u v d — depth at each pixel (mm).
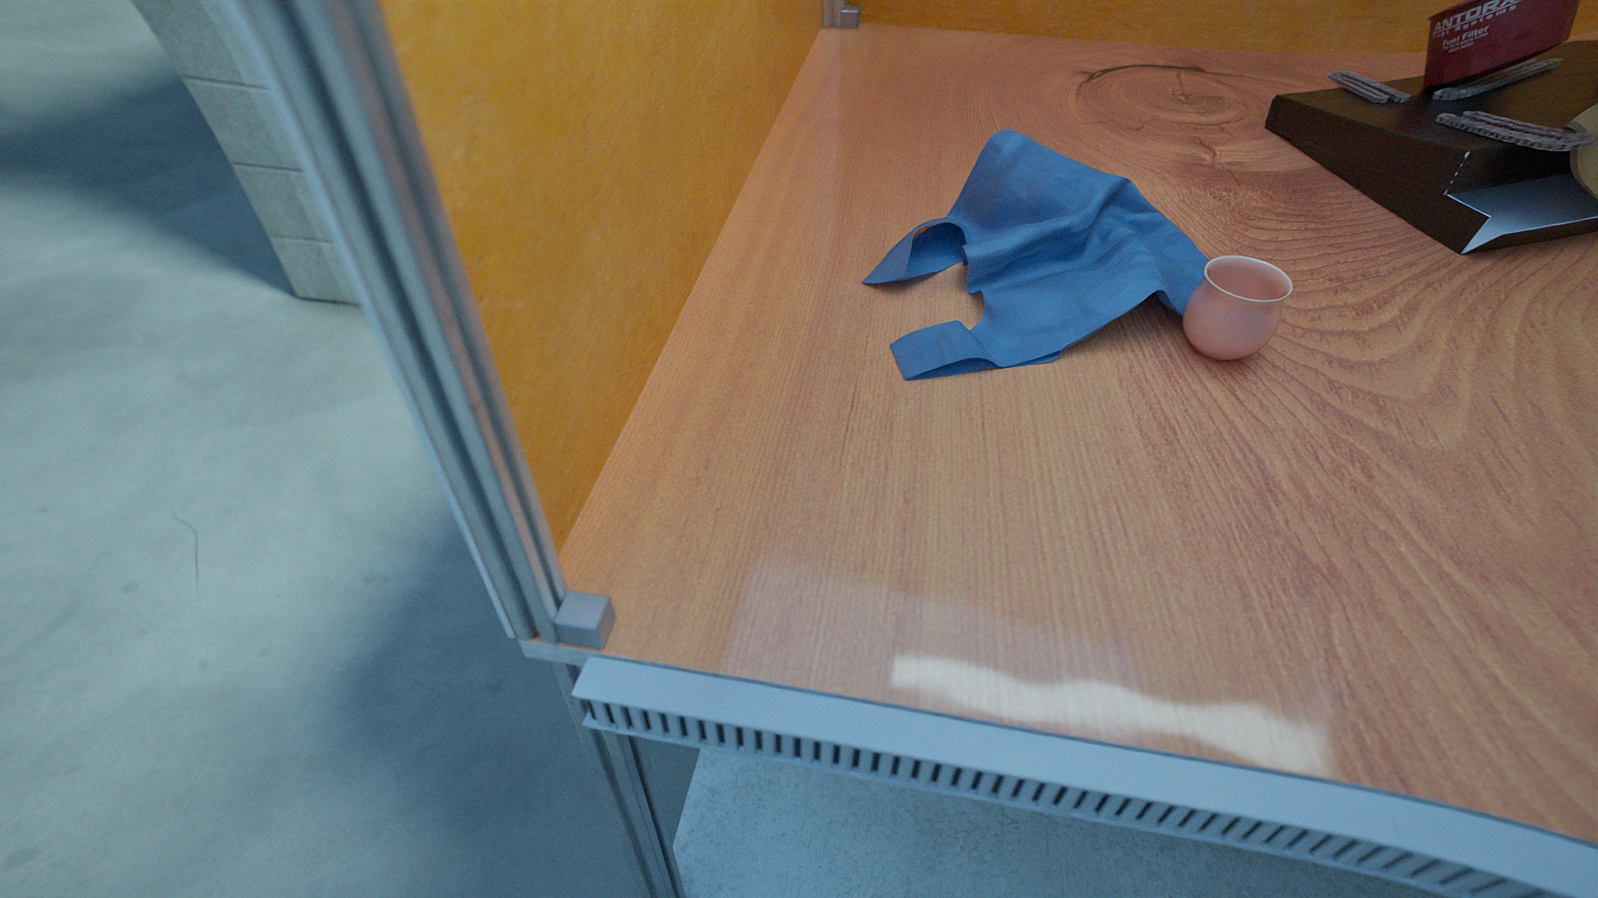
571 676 606
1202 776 498
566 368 575
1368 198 994
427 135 386
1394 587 593
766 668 544
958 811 1132
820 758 536
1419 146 926
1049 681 539
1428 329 810
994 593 587
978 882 1068
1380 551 616
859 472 670
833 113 1157
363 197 333
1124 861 1087
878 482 662
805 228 940
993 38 1369
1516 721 524
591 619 538
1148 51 1334
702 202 847
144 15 1870
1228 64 1296
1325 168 1049
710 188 869
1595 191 882
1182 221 953
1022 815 1129
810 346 787
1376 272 881
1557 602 586
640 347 720
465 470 441
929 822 1122
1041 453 686
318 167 321
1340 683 539
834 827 1116
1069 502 648
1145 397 737
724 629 565
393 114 319
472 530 477
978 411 723
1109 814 513
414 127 329
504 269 474
